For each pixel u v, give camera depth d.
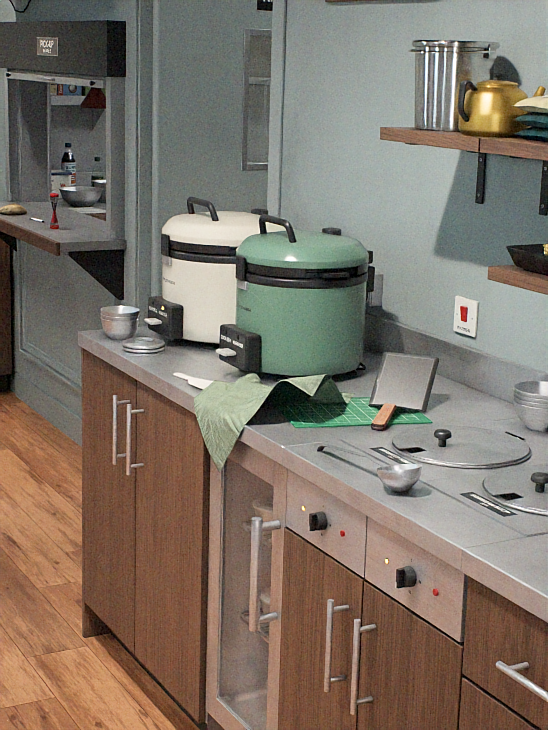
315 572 2.568
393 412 2.824
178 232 3.432
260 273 3.095
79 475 5.290
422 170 3.280
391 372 2.990
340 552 2.475
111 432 3.499
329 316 3.098
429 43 2.840
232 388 2.970
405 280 3.386
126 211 5.027
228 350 3.169
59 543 4.561
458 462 2.516
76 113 7.084
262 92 7.567
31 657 3.708
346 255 3.095
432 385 2.951
